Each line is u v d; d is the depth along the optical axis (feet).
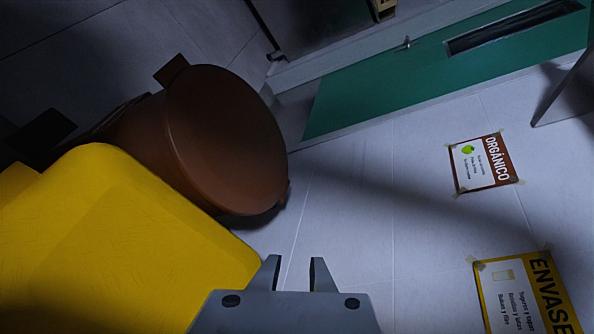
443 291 2.042
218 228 2.076
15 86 2.818
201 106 2.161
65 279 1.257
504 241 2.109
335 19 6.309
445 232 2.343
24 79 2.890
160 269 1.627
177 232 1.768
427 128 3.312
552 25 4.379
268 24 6.424
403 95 4.704
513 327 1.723
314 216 3.068
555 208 2.125
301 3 6.110
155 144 2.062
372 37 6.016
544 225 2.074
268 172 2.677
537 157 2.478
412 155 3.107
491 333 1.745
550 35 4.228
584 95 2.444
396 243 2.454
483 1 5.491
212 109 2.237
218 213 2.476
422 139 3.218
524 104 2.962
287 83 6.808
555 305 1.714
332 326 0.332
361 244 2.588
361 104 5.045
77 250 1.317
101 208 1.439
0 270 1.106
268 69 7.021
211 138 2.166
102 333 1.332
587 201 2.069
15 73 2.840
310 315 0.346
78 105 3.258
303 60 6.718
